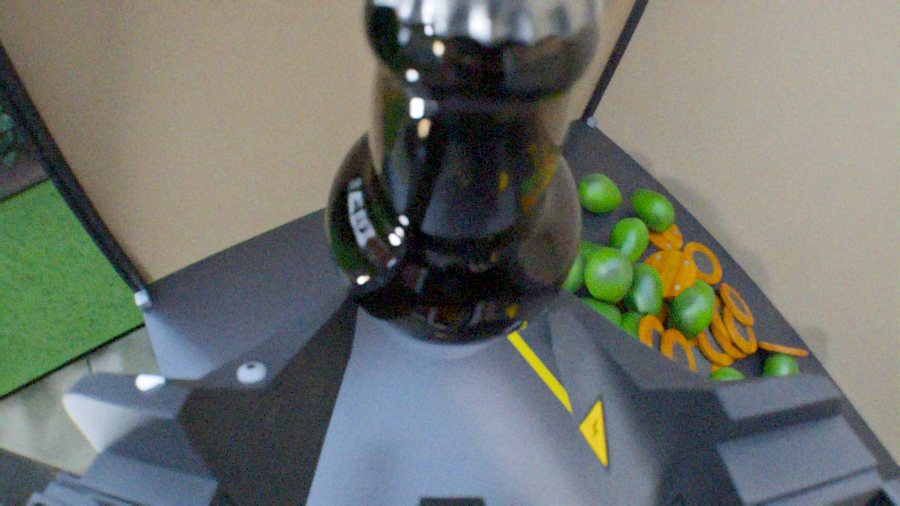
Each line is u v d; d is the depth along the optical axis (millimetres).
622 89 818
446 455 439
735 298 653
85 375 51
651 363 78
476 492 417
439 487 415
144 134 339
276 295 518
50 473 660
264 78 391
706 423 50
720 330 584
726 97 631
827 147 503
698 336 583
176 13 276
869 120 427
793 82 512
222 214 494
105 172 334
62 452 861
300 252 565
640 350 83
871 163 446
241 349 464
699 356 573
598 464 87
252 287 517
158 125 344
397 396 472
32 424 872
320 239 585
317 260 563
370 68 472
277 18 346
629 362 79
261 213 542
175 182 408
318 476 397
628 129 852
